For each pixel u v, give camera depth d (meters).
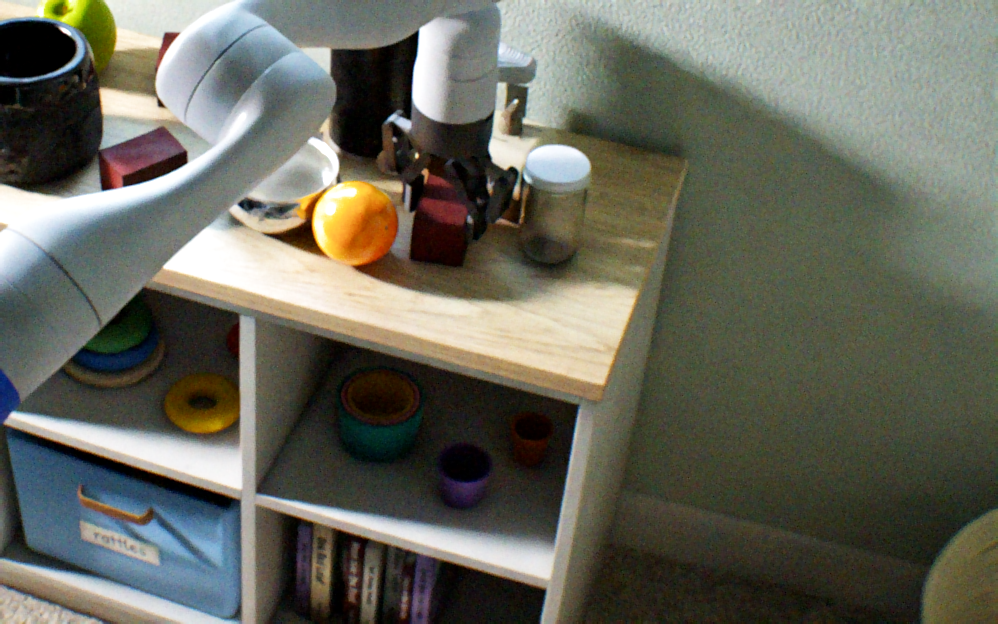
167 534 1.918
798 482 2.002
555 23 1.805
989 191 1.705
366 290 1.629
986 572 1.833
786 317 1.885
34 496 1.981
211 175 1.152
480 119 1.544
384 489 1.796
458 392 1.920
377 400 1.870
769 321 1.897
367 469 1.820
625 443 1.975
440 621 1.969
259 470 1.784
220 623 1.964
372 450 1.815
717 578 2.100
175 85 1.198
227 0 1.952
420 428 1.872
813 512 2.018
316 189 1.745
